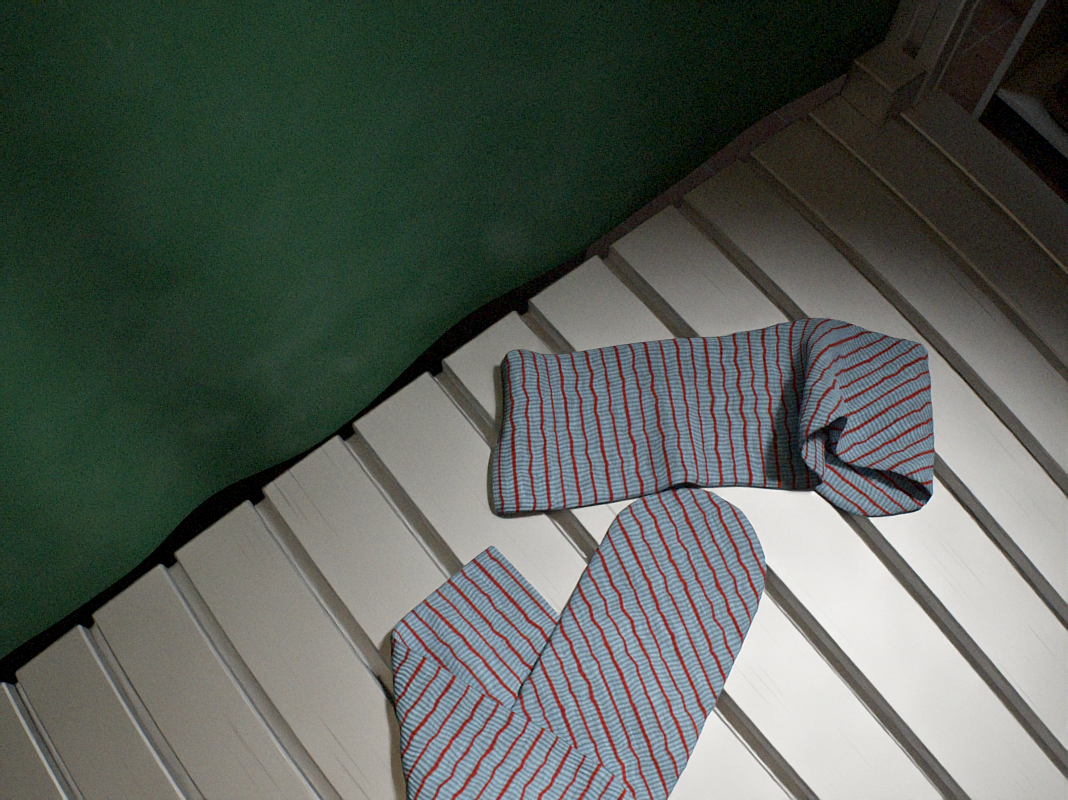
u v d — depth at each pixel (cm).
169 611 42.6
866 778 39.3
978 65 168.8
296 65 26.2
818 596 43.0
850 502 44.6
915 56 52.9
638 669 40.9
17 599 37.8
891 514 44.4
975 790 38.7
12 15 17.9
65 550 37.5
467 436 46.4
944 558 43.7
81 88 21.0
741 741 40.3
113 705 40.5
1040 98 150.0
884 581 43.2
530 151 39.7
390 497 46.4
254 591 43.1
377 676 42.7
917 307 49.6
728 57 44.9
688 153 50.7
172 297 30.4
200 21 22.1
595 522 44.6
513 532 44.4
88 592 42.0
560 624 42.0
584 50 35.7
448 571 44.8
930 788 38.9
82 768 39.1
